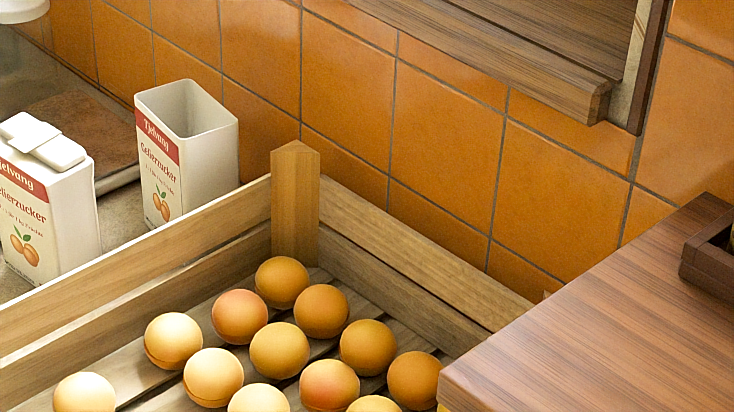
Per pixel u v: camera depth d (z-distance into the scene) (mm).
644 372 587
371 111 932
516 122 820
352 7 899
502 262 887
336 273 990
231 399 839
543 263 854
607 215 790
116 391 880
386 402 827
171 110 1017
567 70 746
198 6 1055
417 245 895
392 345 888
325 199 959
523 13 808
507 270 887
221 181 978
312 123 997
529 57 761
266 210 968
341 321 916
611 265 655
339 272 986
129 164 1095
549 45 772
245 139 1084
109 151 1109
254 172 1095
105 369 898
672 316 622
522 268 873
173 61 1123
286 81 1000
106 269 864
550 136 800
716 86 687
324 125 985
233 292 915
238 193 932
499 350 595
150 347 880
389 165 945
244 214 950
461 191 890
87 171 918
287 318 954
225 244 1018
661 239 676
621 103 751
